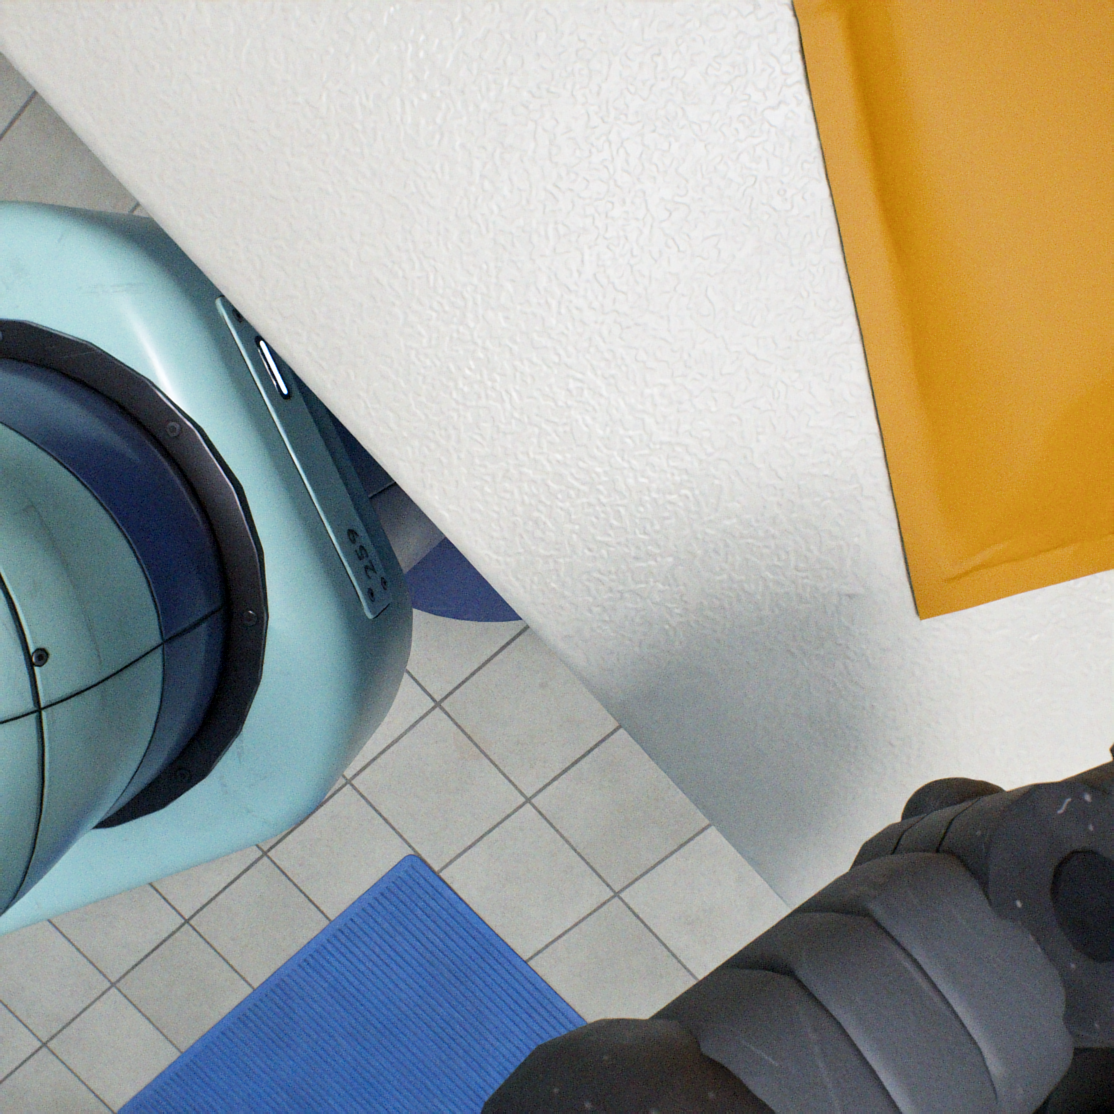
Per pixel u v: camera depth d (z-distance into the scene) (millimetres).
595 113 206
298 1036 1322
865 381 210
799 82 199
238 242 222
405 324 221
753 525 221
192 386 309
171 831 343
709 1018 62
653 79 203
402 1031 1298
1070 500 204
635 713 235
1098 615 215
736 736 232
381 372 225
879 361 205
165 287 309
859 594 221
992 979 65
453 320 220
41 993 1373
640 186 208
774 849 238
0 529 231
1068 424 197
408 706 1194
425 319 220
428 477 229
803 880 238
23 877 245
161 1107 1382
